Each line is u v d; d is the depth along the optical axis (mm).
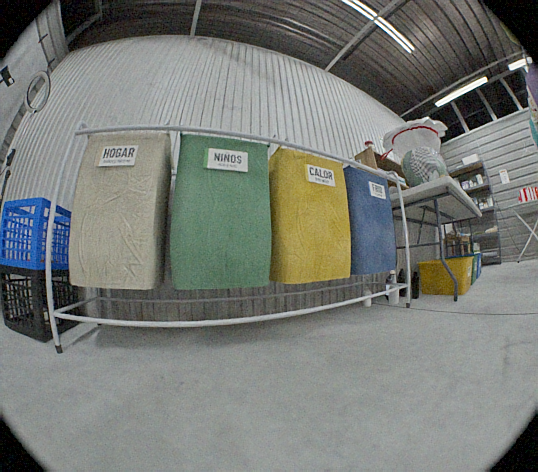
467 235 2073
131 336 631
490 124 1356
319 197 781
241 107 1178
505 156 1252
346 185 940
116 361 408
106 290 752
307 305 1161
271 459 169
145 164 544
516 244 1247
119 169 508
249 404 327
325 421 253
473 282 1000
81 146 732
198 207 598
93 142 465
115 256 483
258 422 267
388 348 511
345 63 2097
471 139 1873
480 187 1821
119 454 103
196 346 638
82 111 719
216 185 632
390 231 952
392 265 945
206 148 624
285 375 452
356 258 889
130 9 729
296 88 1400
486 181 1764
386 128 1907
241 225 649
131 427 181
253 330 848
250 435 229
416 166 955
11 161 335
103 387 265
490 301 541
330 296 1238
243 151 682
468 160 1892
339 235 796
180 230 572
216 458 164
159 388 341
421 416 177
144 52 906
